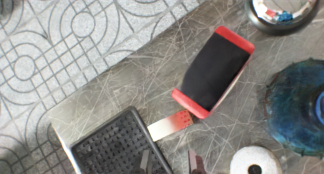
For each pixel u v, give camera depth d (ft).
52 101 4.880
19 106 5.030
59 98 4.851
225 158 1.245
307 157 1.169
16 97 5.052
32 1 5.056
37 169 4.894
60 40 4.893
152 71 1.338
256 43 1.234
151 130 1.172
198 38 1.294
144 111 1.339
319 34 1.177
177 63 1.312
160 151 1.292
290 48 1.201
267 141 1.207
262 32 1.208
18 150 4.998
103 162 1.352
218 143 1.254
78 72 4.788
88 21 4.783
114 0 4.688
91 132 1.369
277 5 1.092
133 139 1.336
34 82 4.979
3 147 5.073
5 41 5.155
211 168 1.257
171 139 1.304
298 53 1.193
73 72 4.810
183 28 1.312
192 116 1.286
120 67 1.376
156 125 1.143
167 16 4.466
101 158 1.369
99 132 1.377
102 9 4.732
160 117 1.320
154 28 4.508
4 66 5.138
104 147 1.368
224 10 1.272
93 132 1.368
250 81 1.233
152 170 1.309
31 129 4.954
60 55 4.881
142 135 1.317
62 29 4.892
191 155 0.881
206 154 1.264
